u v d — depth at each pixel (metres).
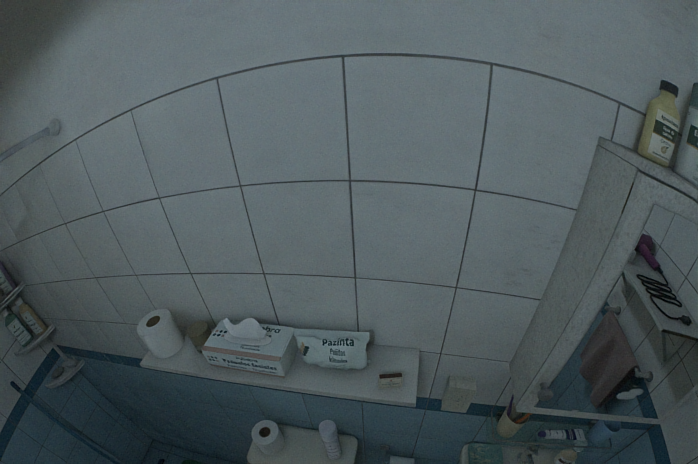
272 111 0.368
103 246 0.621
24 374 0.968
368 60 0.294
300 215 0.516
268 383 0.690
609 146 0.274
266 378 0.699
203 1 0.202
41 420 1.078
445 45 0.261
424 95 0.325
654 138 0.208
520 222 0.447
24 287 0.814
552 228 0.438
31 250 0.646
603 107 0.255
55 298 0.837
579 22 0.163
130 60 0.267
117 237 0.595
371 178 0.443
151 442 1.998
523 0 0.168
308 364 0.721
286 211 0.512
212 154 0.431
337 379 0.690
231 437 1.507
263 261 0.611
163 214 0.539
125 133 0.386
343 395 0.665
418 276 0.580
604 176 0.304
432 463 1.295
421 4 0.214
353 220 0.510
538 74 0.256
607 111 0.257
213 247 0.597
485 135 0.352
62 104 0.299
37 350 1.041
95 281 0.734
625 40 0.150
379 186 0.451
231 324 0.671
